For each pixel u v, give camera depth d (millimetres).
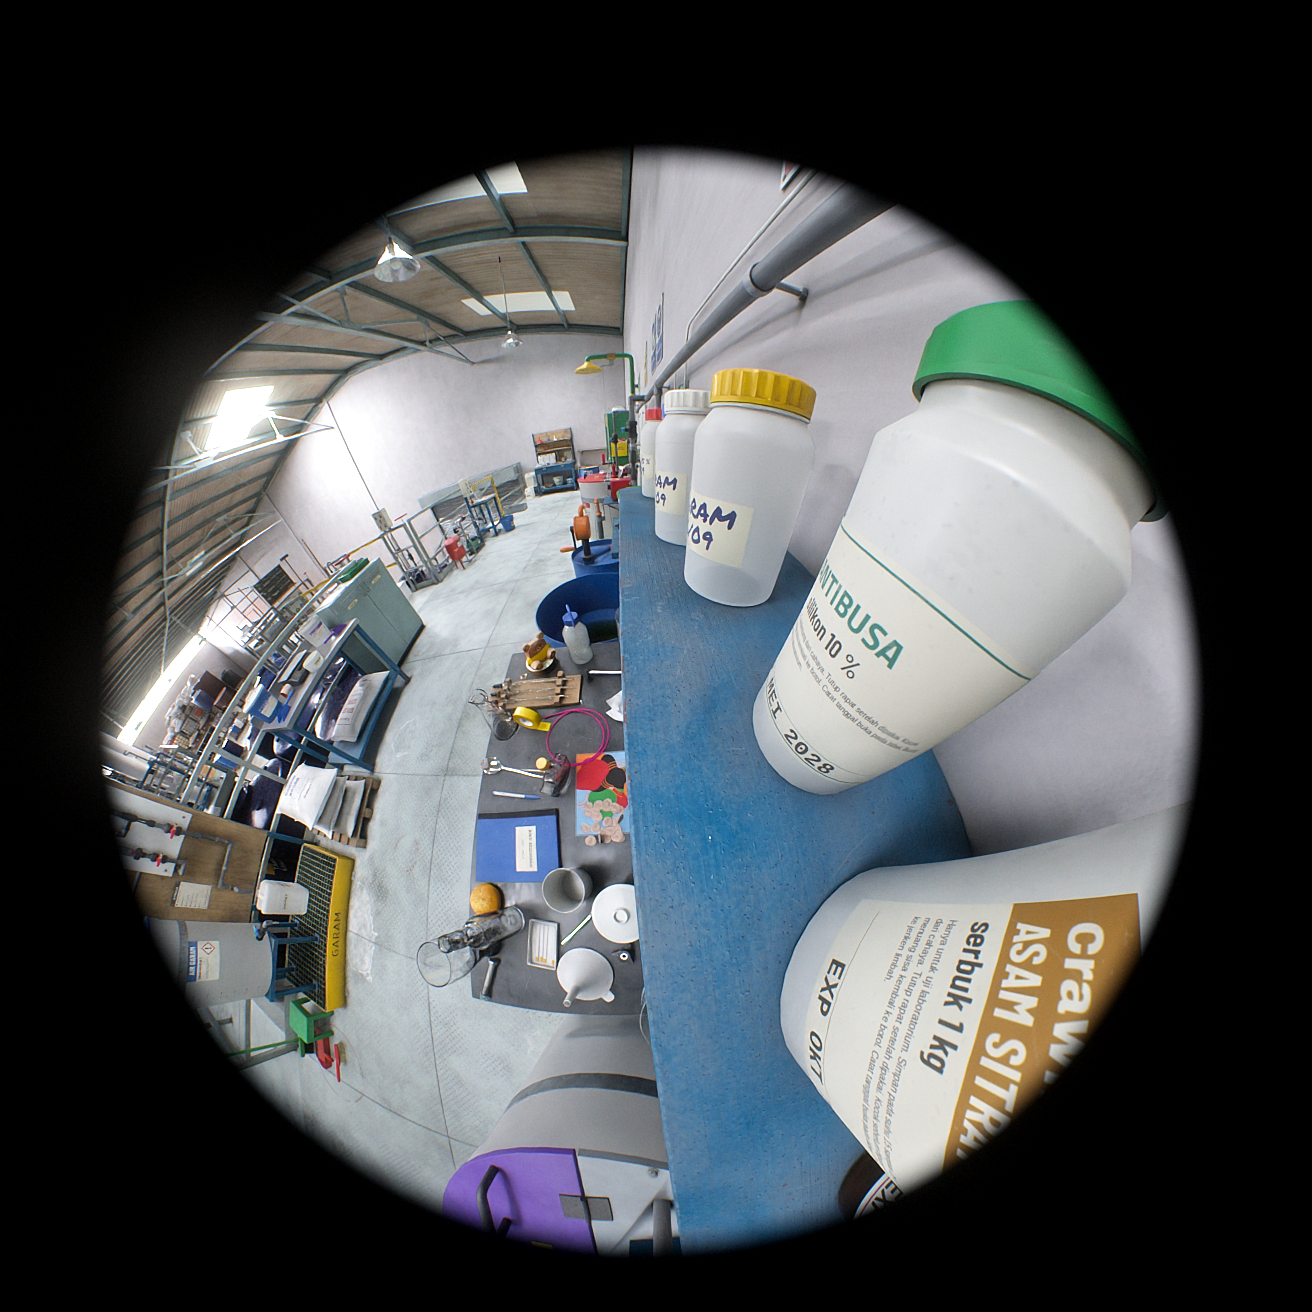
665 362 507
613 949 366
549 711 672
